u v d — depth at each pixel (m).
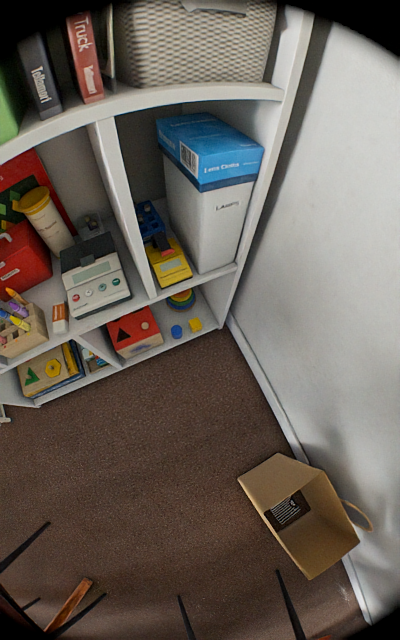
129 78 0.139
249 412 0.817
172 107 0.382
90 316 0.471
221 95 0.154
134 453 0.760
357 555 0.462
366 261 0.250
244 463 0.755
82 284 0.457
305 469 0.517
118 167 0.198
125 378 0.850
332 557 0.380
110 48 0.087
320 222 0.295
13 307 0.373
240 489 0.721
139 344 0.750
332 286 0.334
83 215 0.520
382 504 0.331
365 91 0.110
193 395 0.836
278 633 0.414
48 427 0.773
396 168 0.144
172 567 0.600
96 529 0.645
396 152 0.133
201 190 0.287
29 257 0.413
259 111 0.212
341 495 0.514
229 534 0.658
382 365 0.284
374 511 0.362
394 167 0.146
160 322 0.877
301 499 0.700
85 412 0.802
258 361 0.795
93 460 0.743
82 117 0.130
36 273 0.463
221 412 0.817
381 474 0.329
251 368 0.858
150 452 0.764
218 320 0.862
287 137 0.253
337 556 0.373
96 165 0.411
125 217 0.267
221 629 0.453
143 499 0.702
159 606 0.513
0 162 0.123
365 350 0.312
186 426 0.798
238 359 0.882
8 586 0.435
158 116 0.395
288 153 0.272
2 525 0.589
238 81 0.156
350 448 0.425
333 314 0.358
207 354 0.886
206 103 0.287
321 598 0.494
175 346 0.895
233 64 0.133
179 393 0.837
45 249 0.494
